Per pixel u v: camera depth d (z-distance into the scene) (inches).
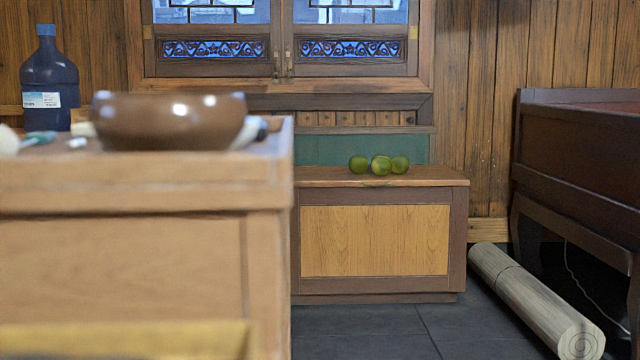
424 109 94.69
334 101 93.89
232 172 18.26
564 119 77.52
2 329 14.59
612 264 65.74
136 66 91.55
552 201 82.82
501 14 93.31
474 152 96.99
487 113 95.96
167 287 19.39
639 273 61.22
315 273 81.09
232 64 92.10
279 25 91.34
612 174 66.81
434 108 95.47
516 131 94.33
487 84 95.14
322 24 91.58
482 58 94.38
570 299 84.87
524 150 92.51
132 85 92.04
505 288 79.13
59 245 19.00
